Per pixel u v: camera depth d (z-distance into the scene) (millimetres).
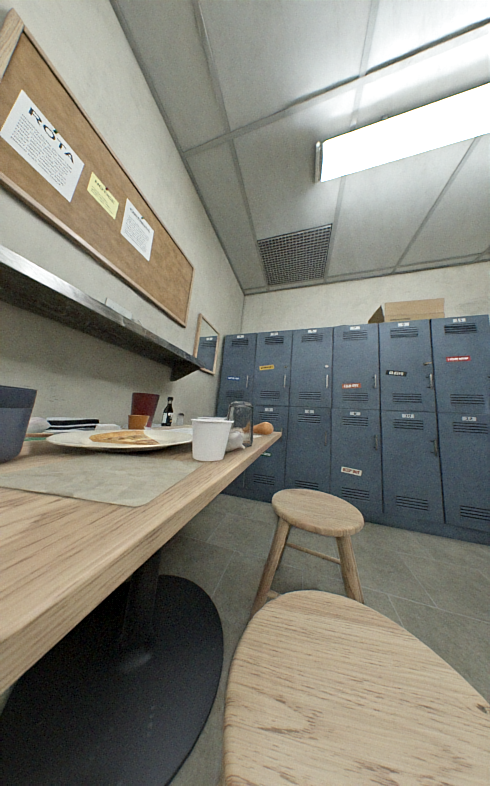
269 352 1620
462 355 1227
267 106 907
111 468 229
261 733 179
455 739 183
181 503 154
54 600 73
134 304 846
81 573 84
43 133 525
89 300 483
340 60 781
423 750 176
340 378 1417
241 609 632
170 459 291
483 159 1044
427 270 1797
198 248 1321
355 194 1239
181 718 395
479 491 1088
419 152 1032
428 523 1141
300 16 700
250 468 1488
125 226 771
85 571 85
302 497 725
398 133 931
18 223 497
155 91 879
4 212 474
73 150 593
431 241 1525
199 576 750
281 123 957
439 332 1287
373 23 702
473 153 1024
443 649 551
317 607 303
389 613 647
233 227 1503
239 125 972
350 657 242
